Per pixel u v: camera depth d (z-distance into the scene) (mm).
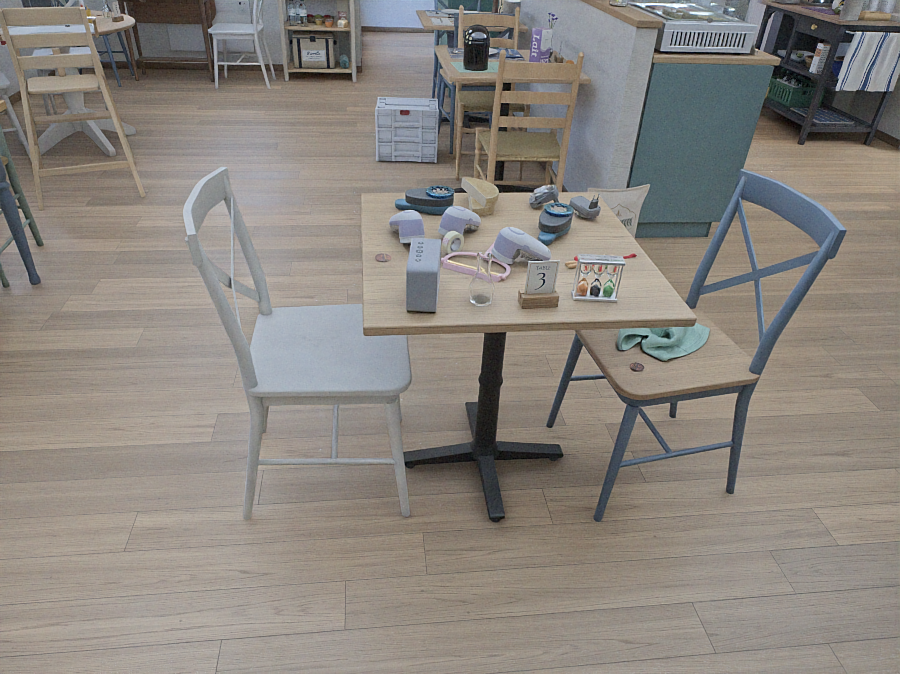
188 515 1811
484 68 3222
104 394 2222
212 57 6119
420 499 1893
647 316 1365
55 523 1771
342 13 5864
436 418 2189
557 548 1769
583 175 3518
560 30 3848
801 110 5158
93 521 1781
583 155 3508
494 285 1448
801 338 2693
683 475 2016
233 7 5835
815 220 1570
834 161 4643
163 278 2889
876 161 4682
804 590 1691
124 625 1536
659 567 1732
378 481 1944
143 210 3477
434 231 1668
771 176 4326
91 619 1546
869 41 4471
